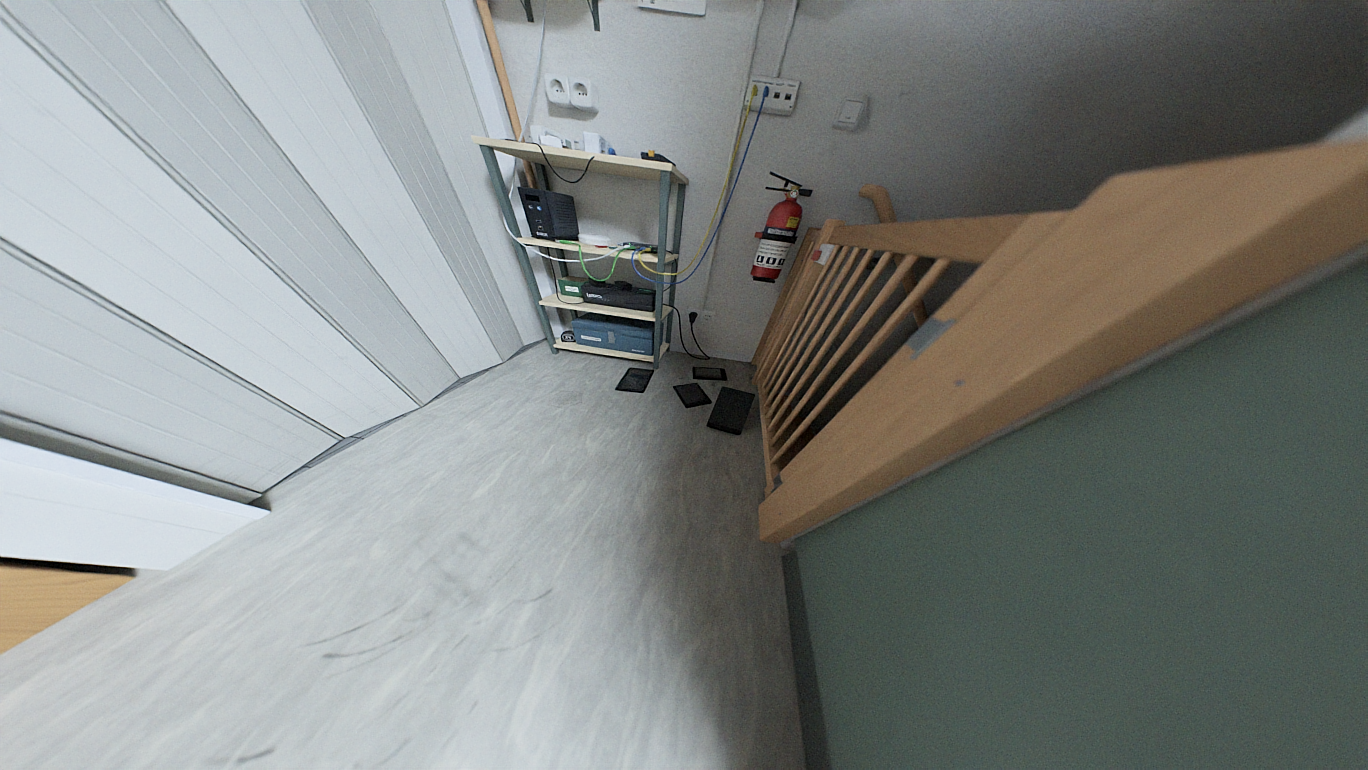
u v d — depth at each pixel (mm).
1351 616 91
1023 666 165
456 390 860
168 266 381
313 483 549
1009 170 710
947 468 244
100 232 337
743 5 571
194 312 412
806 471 432
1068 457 169
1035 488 181
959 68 598
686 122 715
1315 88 563
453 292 774
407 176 602
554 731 326
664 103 694
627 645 399
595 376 1036
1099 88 596
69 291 334
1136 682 127
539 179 834
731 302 1096
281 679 334
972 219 252
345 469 583
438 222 691
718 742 334
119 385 369
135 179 342
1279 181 104
